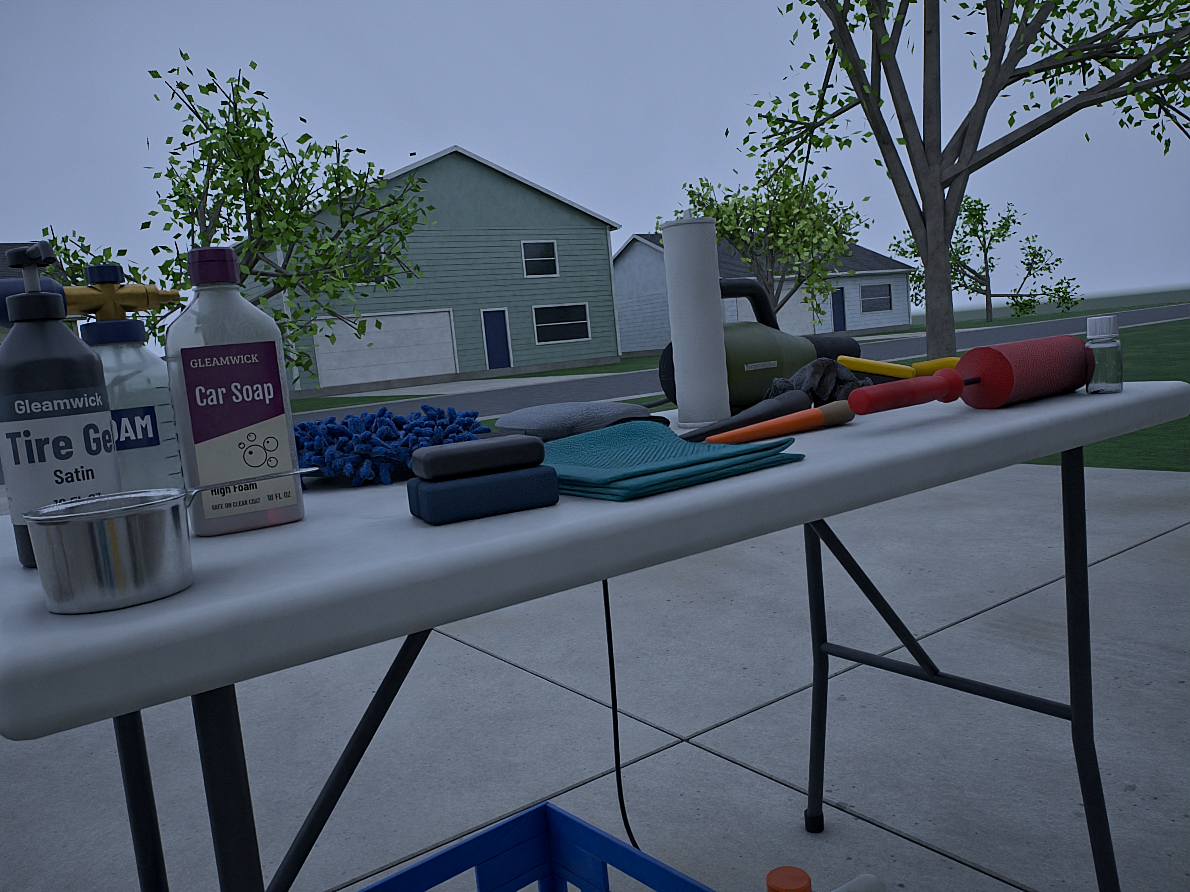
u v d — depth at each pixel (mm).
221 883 556
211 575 534
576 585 591
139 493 538
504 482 638
